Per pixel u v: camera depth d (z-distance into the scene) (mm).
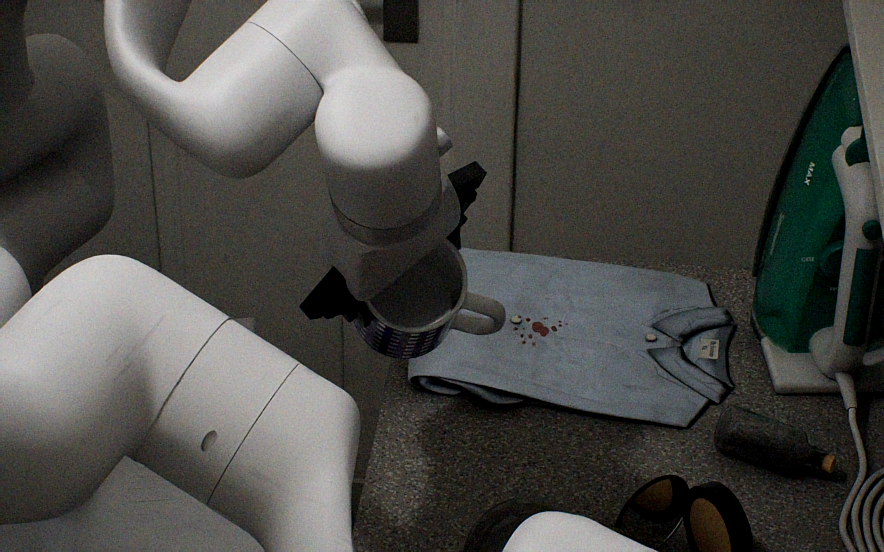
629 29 2075
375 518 1511
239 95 1130
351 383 2482
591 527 907
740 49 2076
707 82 2103
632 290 1764
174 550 1661
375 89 1130
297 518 872
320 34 1144
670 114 2130
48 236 1578
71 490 841
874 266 1552
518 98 2138
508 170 2178
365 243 1248
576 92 2127
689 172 2171
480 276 1773
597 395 1634
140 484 1735
